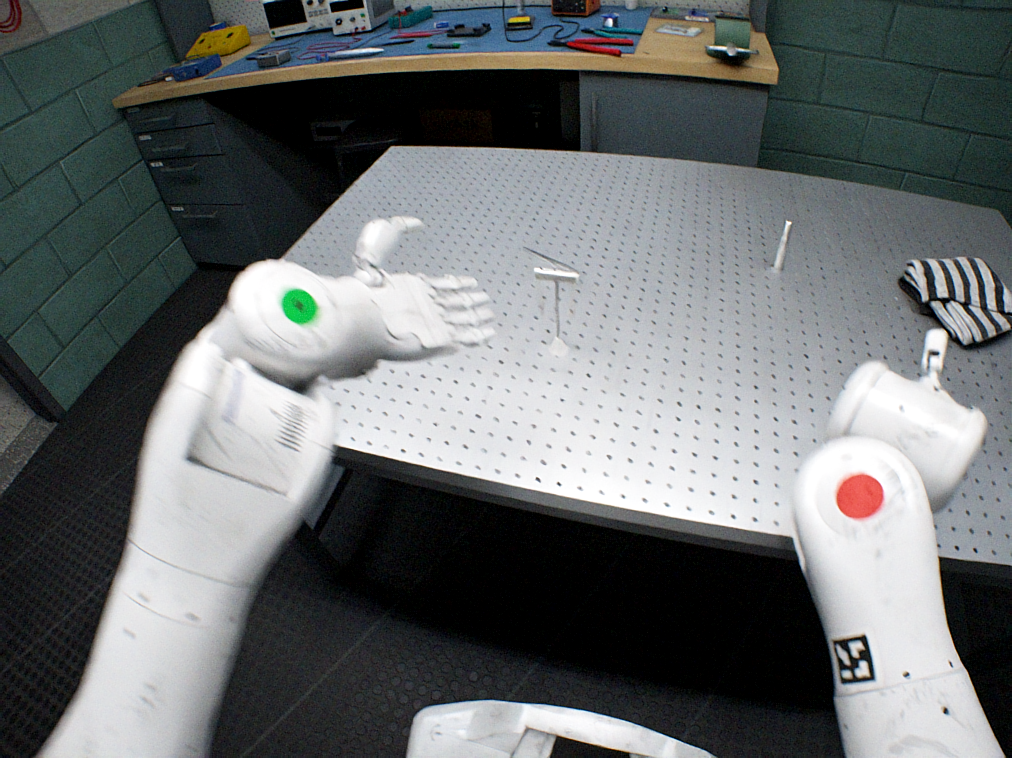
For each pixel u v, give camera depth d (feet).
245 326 0.989
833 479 0.983
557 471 2.092
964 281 2.330
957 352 2.277
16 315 5.147
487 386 2.434
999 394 2.069
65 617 4.075
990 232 2.965
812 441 2.051
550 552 4.327
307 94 7.204
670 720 3.318
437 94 6.811
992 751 0.671
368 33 5.501
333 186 8.284
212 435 0.893
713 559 4.119
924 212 3.149
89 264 6.050
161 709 0.772
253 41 6.476
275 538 0.954
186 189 6.580
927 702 0.721
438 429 2.291
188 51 6.524
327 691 3.655
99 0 5.199
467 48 4.461
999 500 1.727
